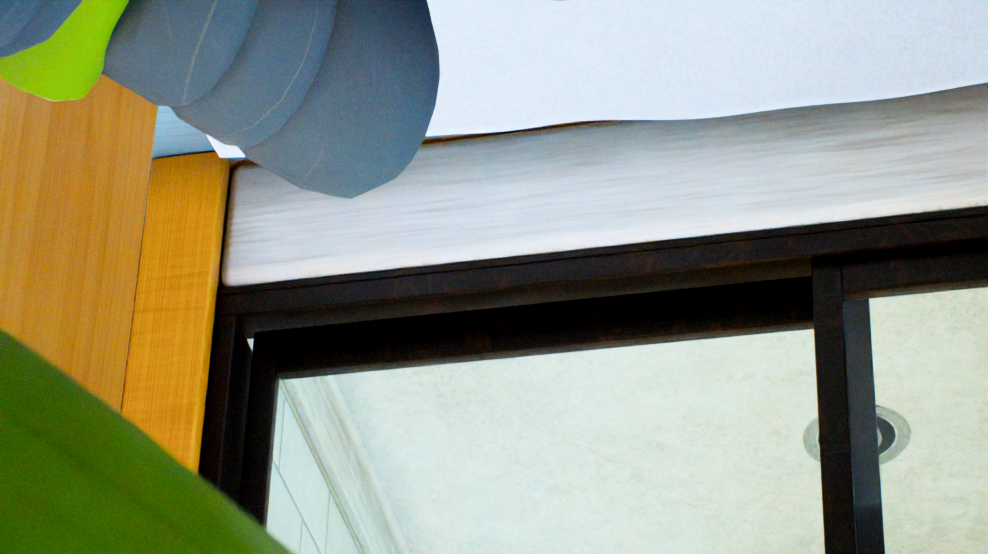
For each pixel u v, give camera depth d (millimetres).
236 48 118
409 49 126
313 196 1629
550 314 1585
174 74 117
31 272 540
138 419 1549
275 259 1610
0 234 523
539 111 1557
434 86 129
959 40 1480
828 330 1490
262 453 1587
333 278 1597
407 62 125
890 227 1506
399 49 125
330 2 121
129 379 1568
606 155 1583
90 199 585
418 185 1611
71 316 566
